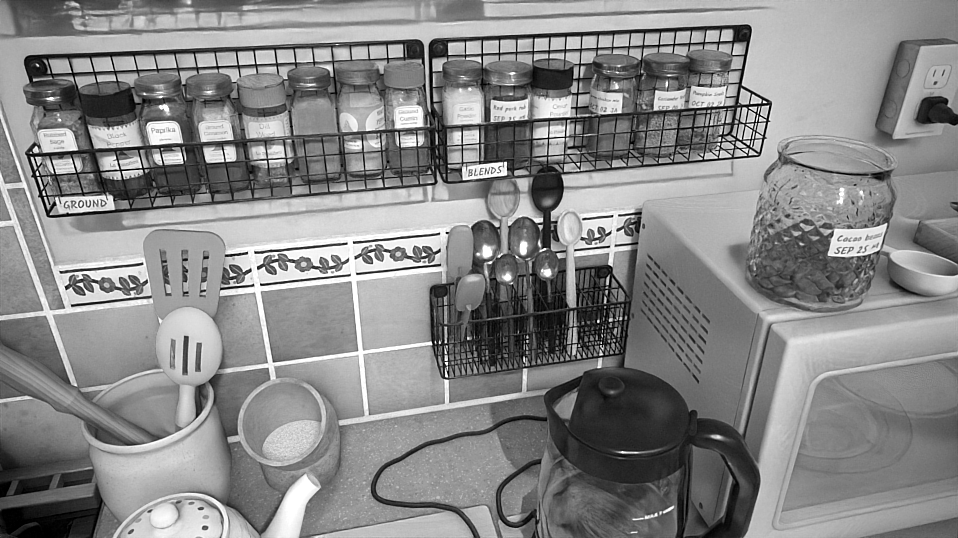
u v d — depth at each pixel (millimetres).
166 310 775
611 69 770
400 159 747
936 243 766
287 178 751
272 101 703
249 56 735
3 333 808
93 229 785
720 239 797
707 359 775
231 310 861
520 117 763
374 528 822
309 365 926
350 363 940
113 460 747
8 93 701
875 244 635
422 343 953
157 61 717
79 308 817
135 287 818
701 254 768
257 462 922
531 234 897
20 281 784
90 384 865
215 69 733
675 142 815
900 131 926
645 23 816
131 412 847
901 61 906
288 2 719
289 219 832
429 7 753
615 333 1021
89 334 833
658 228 855
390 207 855
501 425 985
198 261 763
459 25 769
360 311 905
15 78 696
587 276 960
